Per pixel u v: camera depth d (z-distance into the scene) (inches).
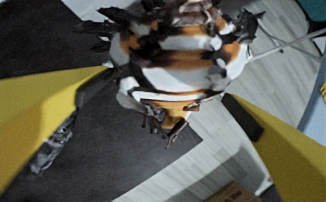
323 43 51.40
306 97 58.54
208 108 50.15
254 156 55.52
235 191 49.83
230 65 2.41
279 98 55.38
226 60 2.39
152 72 2.42
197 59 2.34
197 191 52.45
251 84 52.42
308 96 58.78
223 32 2.35
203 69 2.35
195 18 2.21
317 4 46.02
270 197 54.00
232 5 35.17
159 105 3.49
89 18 30.97
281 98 55.59
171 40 2.30
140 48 2.34
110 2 29.01
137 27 2.61
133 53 2.08
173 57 2.36
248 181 56.41
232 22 2.46
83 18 27.90
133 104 2.19
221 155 52.64
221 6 35.03
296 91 57.00
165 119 4.17
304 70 57.25
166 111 3.94
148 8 2.42
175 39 2.29
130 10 40.79
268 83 53.81
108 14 2.53
